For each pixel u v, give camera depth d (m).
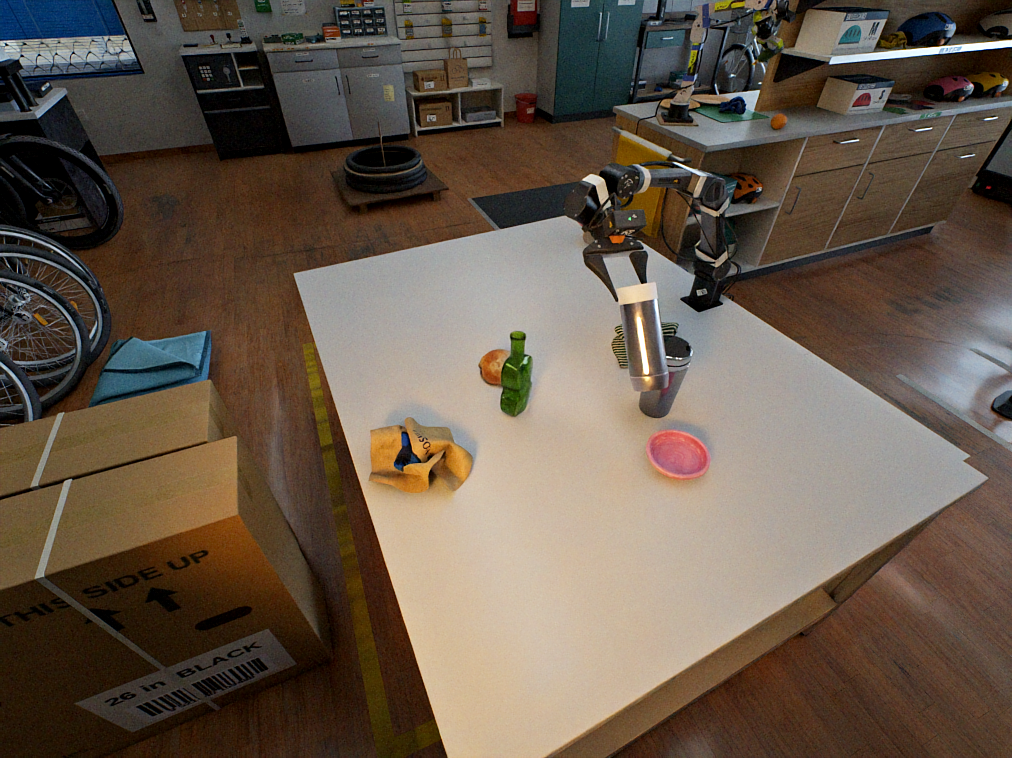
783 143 2.547
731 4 2.117
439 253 1.650
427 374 1.183
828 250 3.091
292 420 2.125
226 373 2.360
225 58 4.243
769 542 0.848
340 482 1.877
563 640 0.729
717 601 0.772
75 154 2.982
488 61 5.383
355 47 4.469
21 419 2.132
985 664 1.398
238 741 1.266
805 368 1.197
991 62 2.966
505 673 0.696
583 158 4.748
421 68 5.177
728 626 0.743
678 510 0.896
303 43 4.415
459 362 1.217
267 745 1.259
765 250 2.852
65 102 3.571
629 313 0.885
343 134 4.873
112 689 1.076
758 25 2.130
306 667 1.367
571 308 1.398
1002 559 1.637
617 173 0.939
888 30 2.634
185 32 4.327
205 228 3.579
